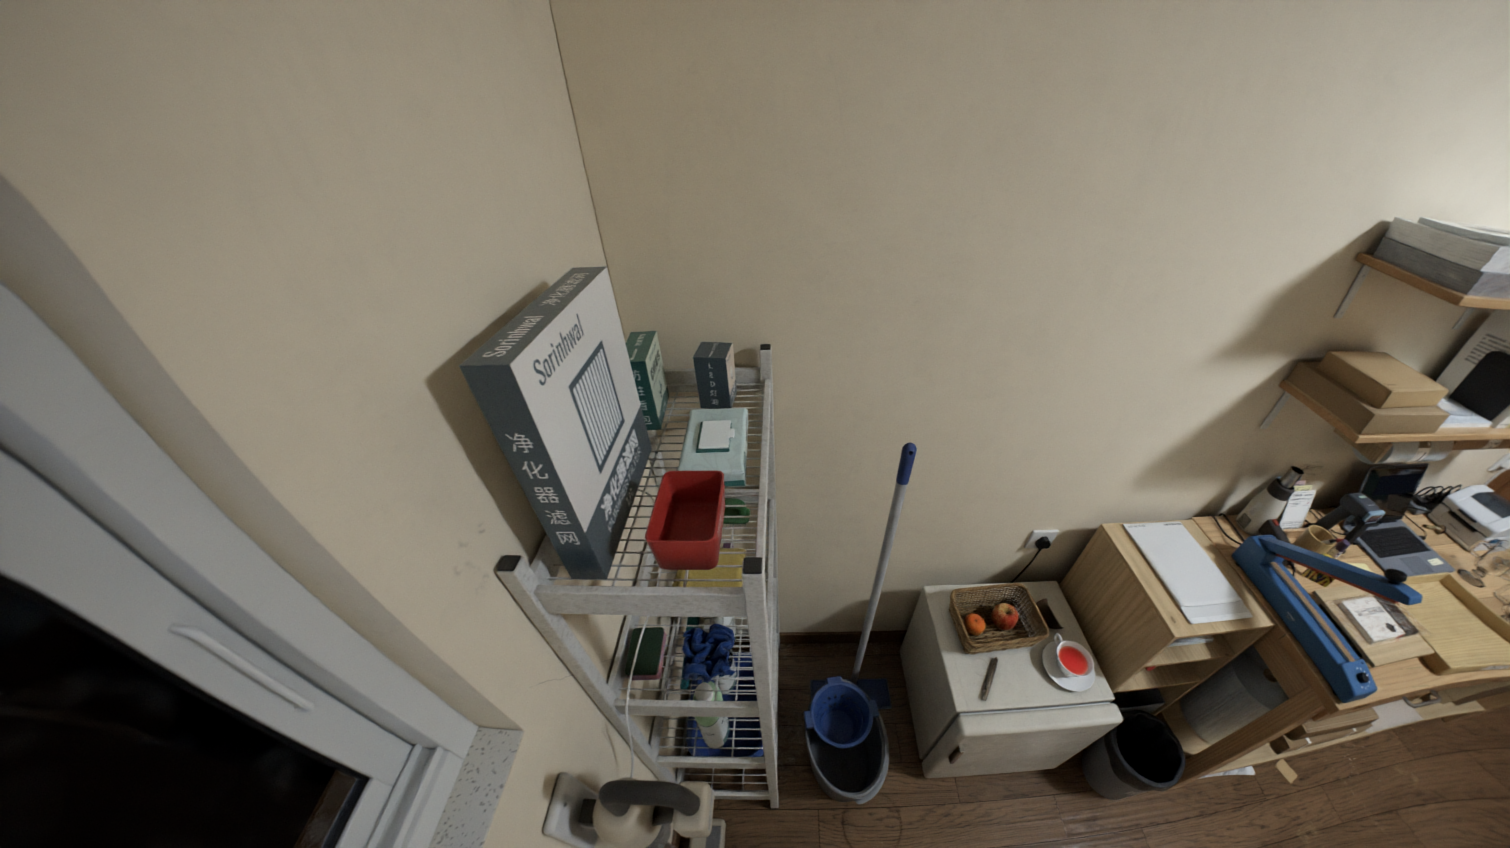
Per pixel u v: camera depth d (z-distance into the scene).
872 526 1.318
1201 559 1.112
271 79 0.242
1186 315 0.882
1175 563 1.111
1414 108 0.589
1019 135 0.691
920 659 1.431
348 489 0.318
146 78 0.177
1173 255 0.803
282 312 0.266
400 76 0.348
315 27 0.266
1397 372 0.798
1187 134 0.670
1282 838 1.102
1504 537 0.991
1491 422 0.796
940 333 0.923
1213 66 0.602
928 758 1.315
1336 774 1.207
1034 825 1.248
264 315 0.254
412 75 0.362
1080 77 0.633
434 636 0.399
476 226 0.466
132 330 0.184
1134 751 1.302
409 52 0.355
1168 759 1.178
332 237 0.300
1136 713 1.254
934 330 0.919
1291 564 1.056
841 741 1.374
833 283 0.859
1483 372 0.811
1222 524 1.219
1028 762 1.269
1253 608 0.996
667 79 0.652
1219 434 1.090
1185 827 1.185
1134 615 1.099
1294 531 1.138
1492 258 0.548
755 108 0.678
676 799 0.509
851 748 1.457
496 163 0.495
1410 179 0.662
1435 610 0.907
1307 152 0.663
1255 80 0.606
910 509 1.270
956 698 1.136
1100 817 1.244
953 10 0.590
